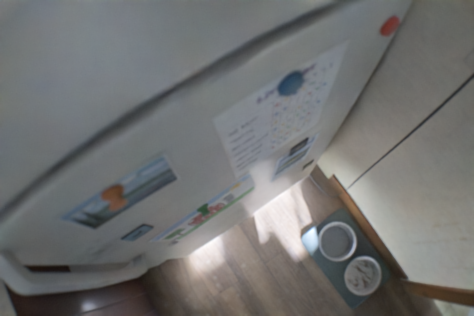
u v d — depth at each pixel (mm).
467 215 604
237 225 1363
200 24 182
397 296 1202
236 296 1253
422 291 1025
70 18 119
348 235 1307
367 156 947
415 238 918
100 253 460
